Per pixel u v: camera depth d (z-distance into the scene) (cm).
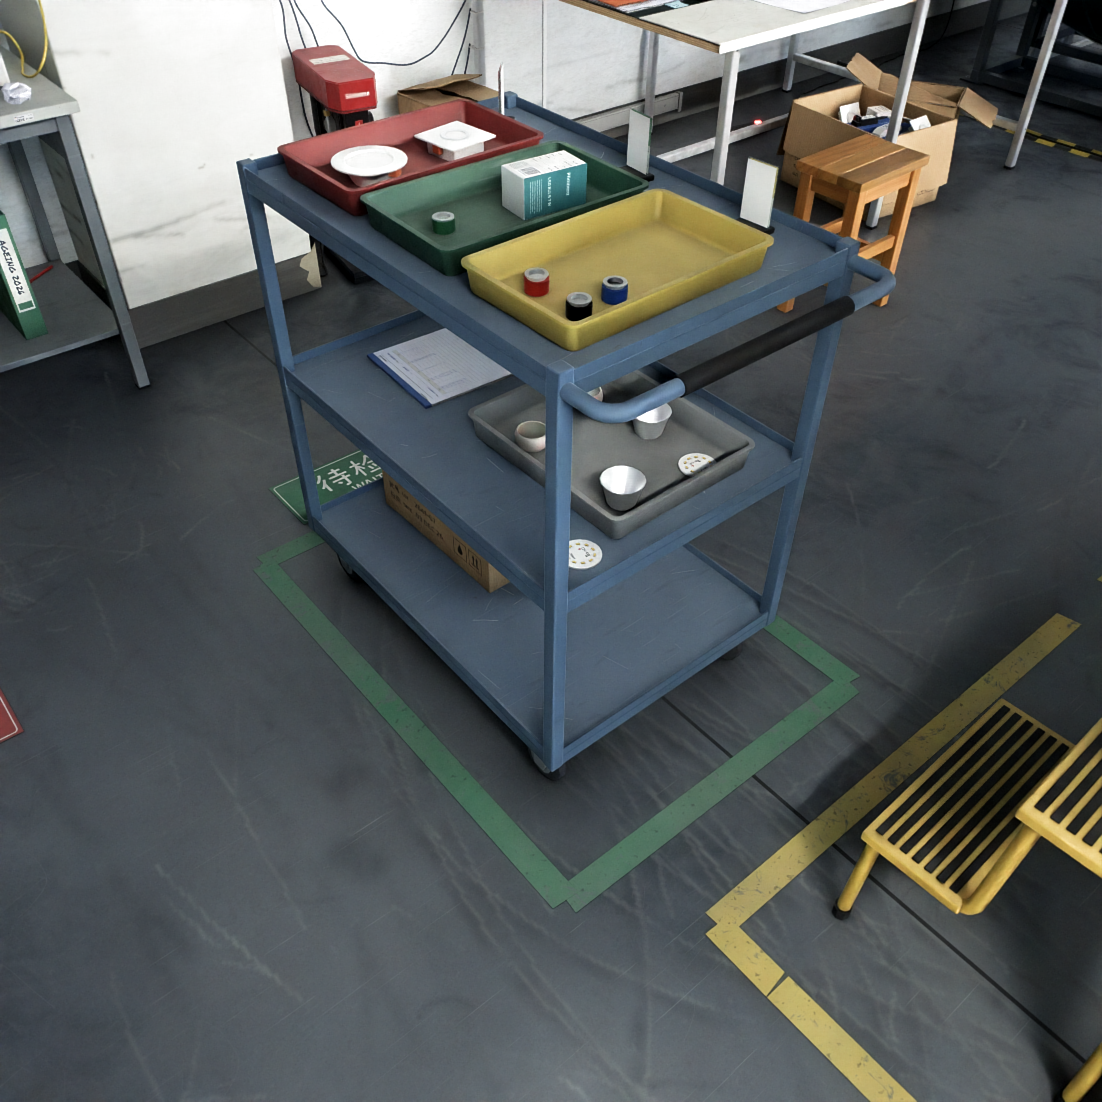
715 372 119.0
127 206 263.0
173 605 210.4
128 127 252.9
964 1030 147.7
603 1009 149.4
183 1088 140.7
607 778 179.6
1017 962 155.4
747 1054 144.9
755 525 231.2
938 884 138.9
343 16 311.8
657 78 407.8
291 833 170.7
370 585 197.0
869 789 178.3
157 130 257.7
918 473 246.3
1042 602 213.6
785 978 153.1
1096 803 120.2
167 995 150.3
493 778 179.4
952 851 142.7
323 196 154.2
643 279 135.4
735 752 184.1
